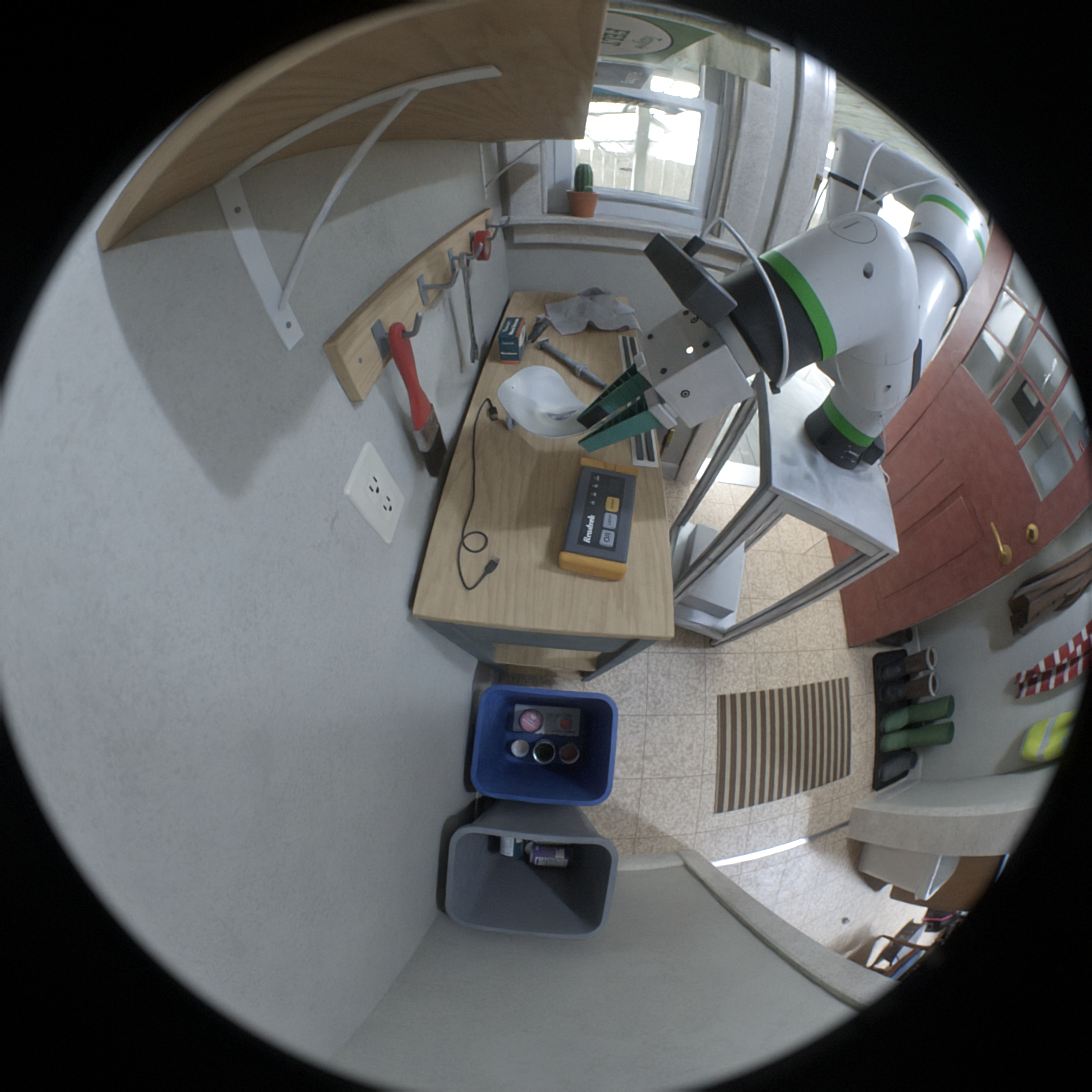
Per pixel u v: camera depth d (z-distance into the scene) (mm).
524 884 635
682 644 1265
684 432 1333
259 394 167
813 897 635
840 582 585
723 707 1138
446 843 612
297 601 235
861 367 193
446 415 544
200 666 132
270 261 128
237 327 128
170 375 91
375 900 270
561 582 444
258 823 145
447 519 491
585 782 870
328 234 168
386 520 375
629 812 989
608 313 716
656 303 843
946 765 558
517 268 791
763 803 936
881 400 209
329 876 203
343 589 304
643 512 488
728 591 1096
